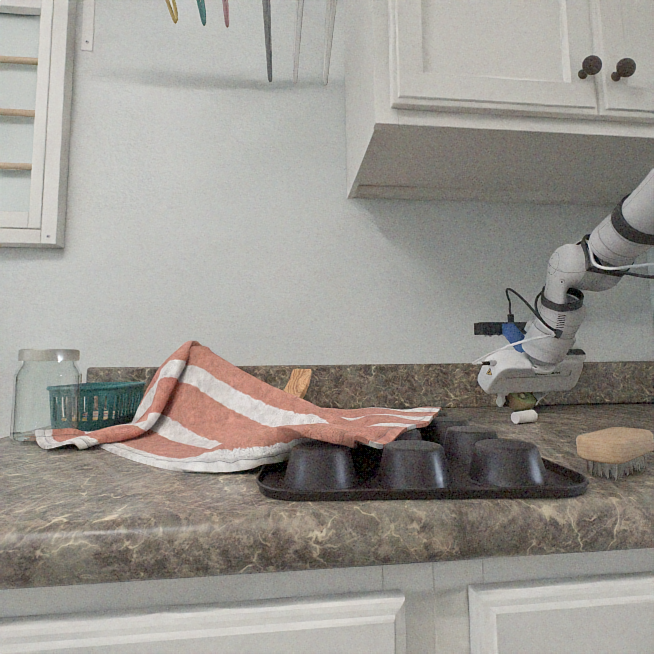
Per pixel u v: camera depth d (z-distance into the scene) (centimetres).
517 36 68.5
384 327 93.9
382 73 66.7
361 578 29.4
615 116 69.0
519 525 28.5
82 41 92.5
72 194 89.4
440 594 29.9
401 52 65.1
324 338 92.2
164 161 92.2
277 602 28.0
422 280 96.0
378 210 96.5
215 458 38.1
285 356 90.9
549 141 76.5
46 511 28.5
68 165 89.9
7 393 84.2
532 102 66.8
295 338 91.5
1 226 84.1
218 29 96.6
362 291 94.2
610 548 29.2
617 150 80.0
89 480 36.2
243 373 57.7
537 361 77.2
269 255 92.7
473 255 97.9
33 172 85.8
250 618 26.9
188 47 95.4
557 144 77.6
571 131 69.3
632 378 97.2
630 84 69.9
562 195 99.3
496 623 28.1
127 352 87.5
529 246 99.7
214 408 55.7
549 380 79.0
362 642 27.1
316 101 97.5
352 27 88.1
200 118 94.1
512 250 99.1
